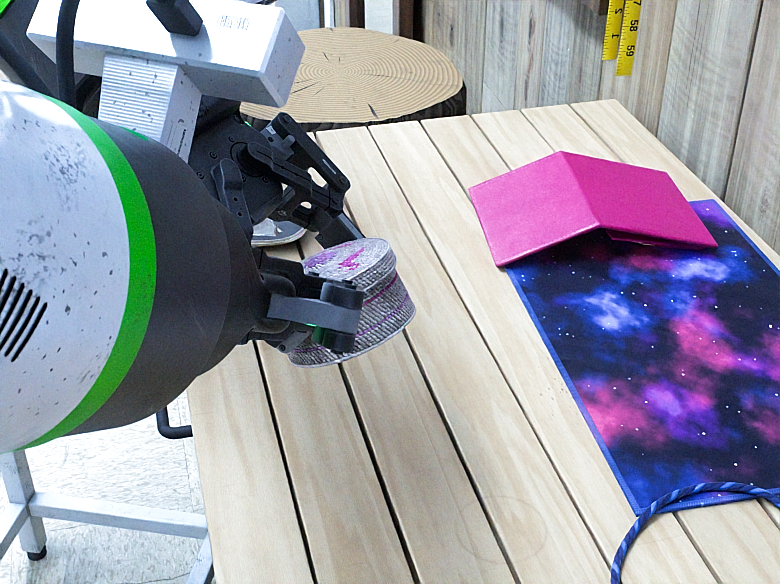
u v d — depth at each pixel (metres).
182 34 0.350
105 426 0.329
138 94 0.357
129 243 0.280
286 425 0.723
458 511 0.657
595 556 0.627
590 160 0.971
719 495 0.665
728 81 0.986
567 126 1.109
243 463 0.692
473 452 0.701
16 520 1.698
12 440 0.273
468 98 1.759
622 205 0.906
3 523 1.689
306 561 0.624
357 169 1.029
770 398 0.742
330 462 0.693
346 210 0.964
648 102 1.149
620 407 0.734
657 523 0.649
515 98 1.547
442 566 0.621
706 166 1.046
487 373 0.770
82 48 0.362
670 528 0.646
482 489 0.673
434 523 0.649
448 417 0.730
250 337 0.434
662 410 0.731
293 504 0.663
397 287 0.571
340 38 1.370
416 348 0.794
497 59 1.599
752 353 0.784
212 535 0.641
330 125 1.167
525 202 0.929
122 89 0.358
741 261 0.888
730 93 0.986
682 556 0.628
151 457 2.012
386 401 0.744
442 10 1.840
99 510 1.712
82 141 0.278
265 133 0.618
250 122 1.181
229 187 0.555
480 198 0.961
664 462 0.689
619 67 1.067
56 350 0.256
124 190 0.285
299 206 0.623
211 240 0.331
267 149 0.587
